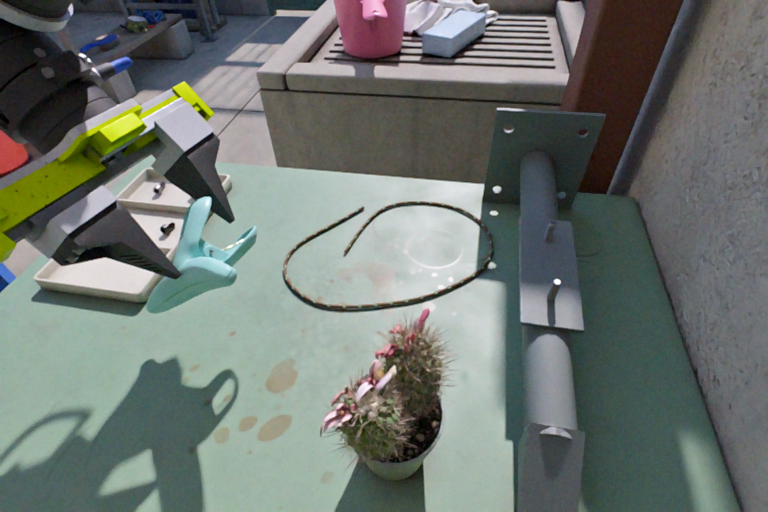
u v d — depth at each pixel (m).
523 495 0.269
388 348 0.233
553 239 0.364
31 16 0.240
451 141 0.710
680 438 0.313
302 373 0.362
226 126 2.260
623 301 0.403
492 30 0.870
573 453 0.267
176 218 0.510
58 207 0.252
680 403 0.331
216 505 0.293
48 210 0.248
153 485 0.303
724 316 0.329
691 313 0.374
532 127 0.432
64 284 0.423
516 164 0.468
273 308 0.412
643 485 0.292
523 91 0.632
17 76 0.251
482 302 0.408
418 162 0.750
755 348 0.292
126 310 0.417
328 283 0.432
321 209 0.517
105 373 0.369
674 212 0.424
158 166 0.335
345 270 0.444
